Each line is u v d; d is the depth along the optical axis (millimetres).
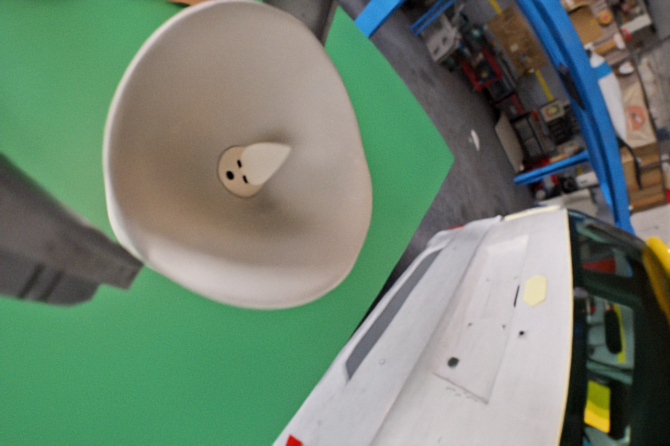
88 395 186
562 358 381
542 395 344
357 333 937
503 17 4383
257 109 67
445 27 3439
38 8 185
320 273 59
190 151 55
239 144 69
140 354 242
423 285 953
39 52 196
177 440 232
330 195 79
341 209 77
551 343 423
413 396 532
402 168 671
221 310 324
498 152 4646
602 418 255
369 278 503
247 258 53
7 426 107
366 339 878
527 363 418
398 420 495
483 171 3617
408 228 620
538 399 342
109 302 235
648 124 2655
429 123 865
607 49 2515
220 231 57
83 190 239
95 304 224
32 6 177
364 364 727
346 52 673
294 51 56
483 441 341
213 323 312
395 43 3014
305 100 70
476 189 3205
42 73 202
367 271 504
